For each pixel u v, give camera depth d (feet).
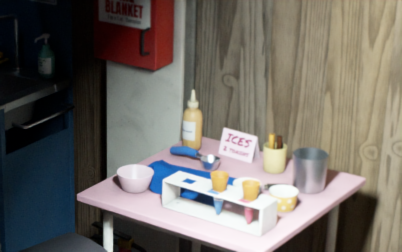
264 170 10.536
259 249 9.046
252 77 11.410
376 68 10.449
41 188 12.643
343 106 10.831
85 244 9.850
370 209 11.036
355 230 11.222
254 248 9.065
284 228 9.392
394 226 10.913
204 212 9.688
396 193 10.770
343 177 10.360
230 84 11.632
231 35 11.409
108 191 10.216
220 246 9.483
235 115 11.737
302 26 10.797
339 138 10.985
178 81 11.448
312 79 10.950
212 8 11.456
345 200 11.163
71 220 13.253
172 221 9.585
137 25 11.123
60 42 12.440
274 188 9.797
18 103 11.921
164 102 11.666
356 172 10.976
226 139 10.930
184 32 11.235
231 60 11.519
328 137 11.051
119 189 10.251
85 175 13.490
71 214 13.220
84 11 12.602
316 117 11.081
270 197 9.333
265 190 10.134
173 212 9.753
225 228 9.426
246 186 9.226
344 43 10.579
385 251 11.073
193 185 9.611
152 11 10.940
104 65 12.684
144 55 11.100
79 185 13.602
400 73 10.292
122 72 11.903
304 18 10.753
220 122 11.877
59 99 12.756
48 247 9.821
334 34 10.605
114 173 12.491
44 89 12.200
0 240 13.139
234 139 10.866
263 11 11.059
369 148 10.798
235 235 9.297
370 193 10.971
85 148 13.335
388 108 10.492
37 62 12.783
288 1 10.824
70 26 12.262
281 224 9.465
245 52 11.348
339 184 10.212
